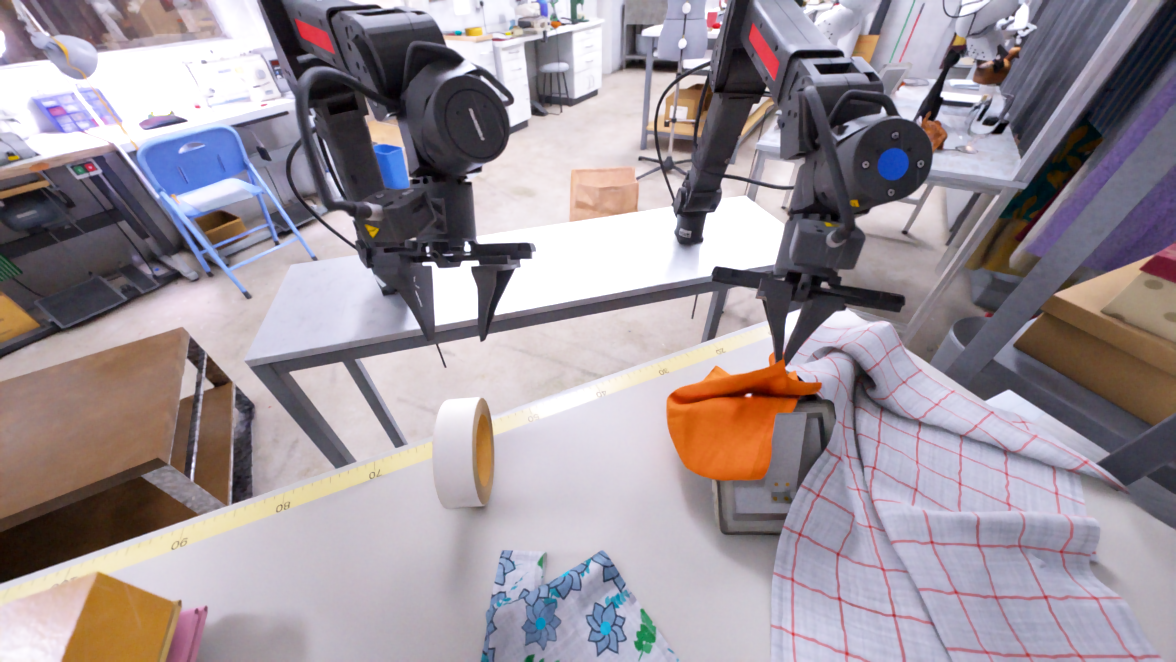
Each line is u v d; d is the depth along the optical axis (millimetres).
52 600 220
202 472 1307
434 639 367
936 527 394
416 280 408
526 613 363
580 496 461
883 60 5337
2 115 1859
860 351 534
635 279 793
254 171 2240
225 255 2602
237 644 370
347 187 612
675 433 452
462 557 417
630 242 897
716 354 616
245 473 1448
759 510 415
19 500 954
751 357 609
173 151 1925
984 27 1316
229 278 2442
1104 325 540
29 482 988
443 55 312
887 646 349
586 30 4711
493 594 391
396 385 1768
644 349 1877
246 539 438
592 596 381
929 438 498
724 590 388
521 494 465
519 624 356
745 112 619
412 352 1916
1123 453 457
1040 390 582
